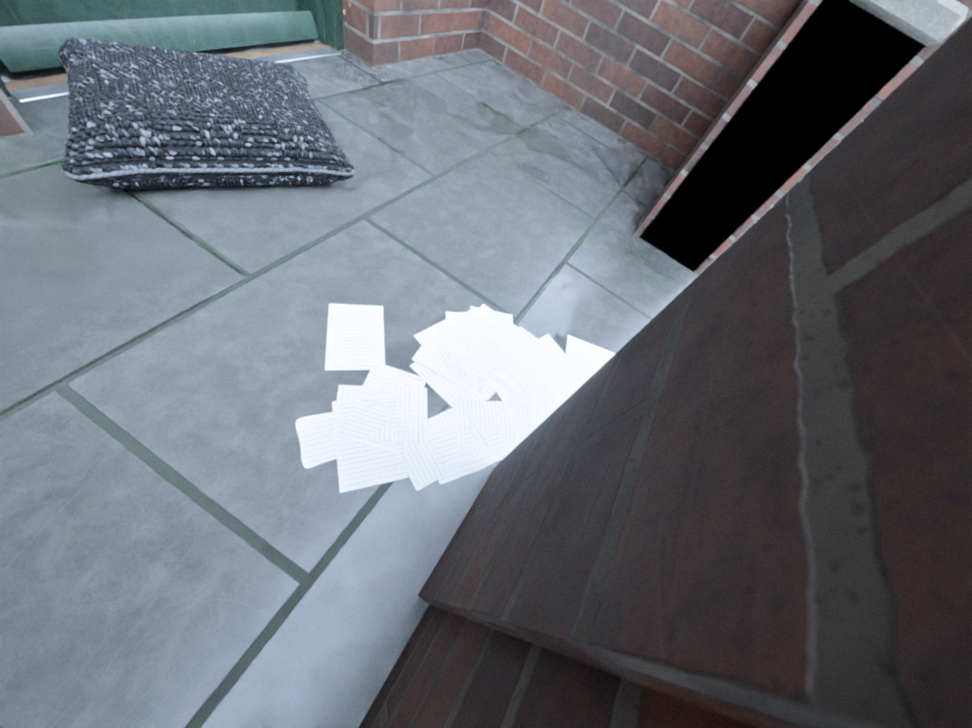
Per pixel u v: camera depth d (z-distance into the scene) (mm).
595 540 134
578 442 237
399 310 708
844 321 88
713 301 176
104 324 525
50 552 383
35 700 328
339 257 733
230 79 714
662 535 101
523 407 674
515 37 1571
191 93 655
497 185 1072
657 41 1354
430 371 654
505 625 173
